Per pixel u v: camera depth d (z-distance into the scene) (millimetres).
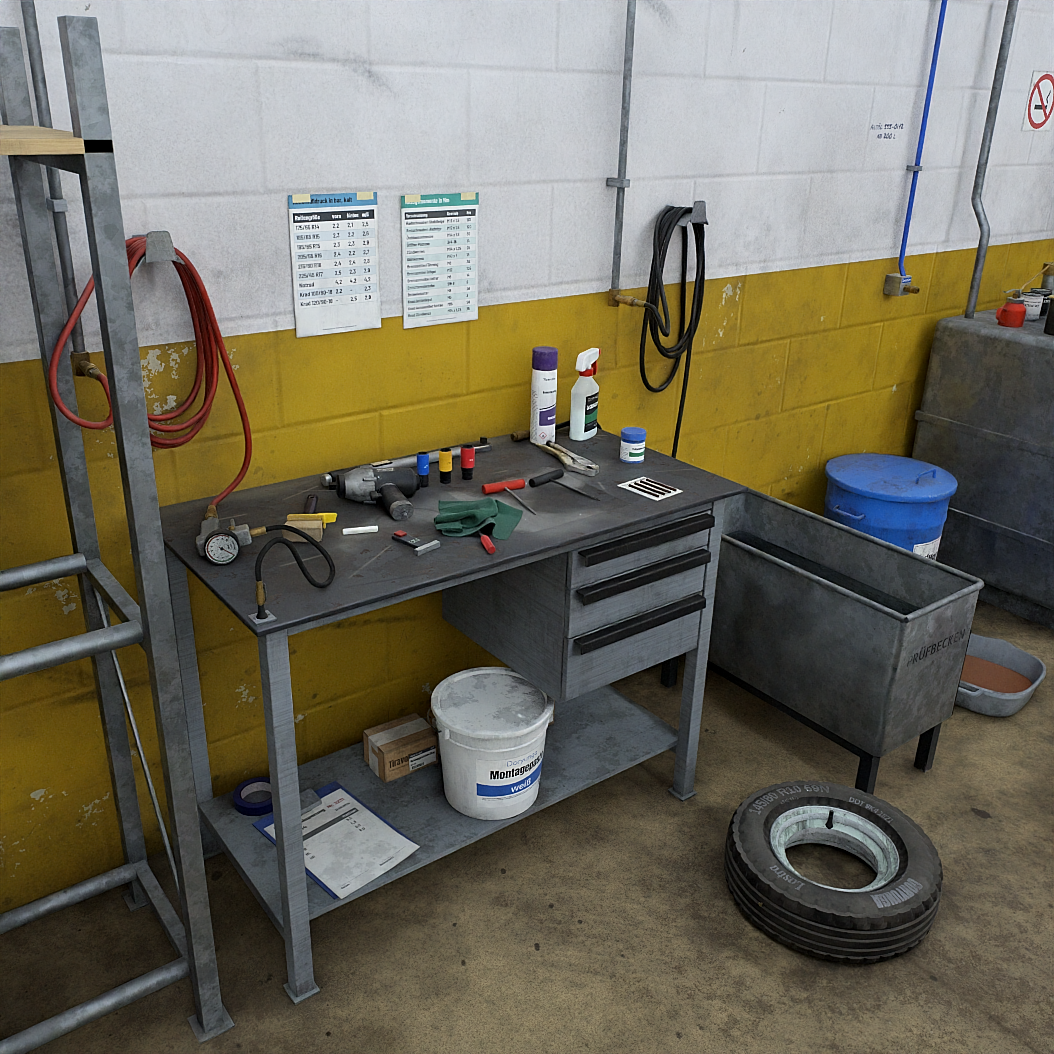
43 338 1773
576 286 2642
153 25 1843
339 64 2073
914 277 3551
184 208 1981
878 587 2838
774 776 2767
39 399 1935
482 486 2249
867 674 2516
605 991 2090
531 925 2251
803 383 3365
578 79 2436
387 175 2217
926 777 2780
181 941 2037
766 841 2338
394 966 2136
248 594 1780
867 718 2546
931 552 3321
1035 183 3828
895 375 3681
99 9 1783
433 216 2314
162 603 1618
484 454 2498
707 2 2596
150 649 1640
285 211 2105
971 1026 2033
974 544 3685
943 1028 2027
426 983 2098
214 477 2204
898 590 2787
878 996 2095
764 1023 2027
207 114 1949
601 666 2289
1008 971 2164
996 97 3374
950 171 3474
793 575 2638
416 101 2202
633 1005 2060
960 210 3587
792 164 2986
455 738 2252
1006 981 2139
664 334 2585
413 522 2094
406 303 2346
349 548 1968
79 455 1877
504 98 2330
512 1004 2055
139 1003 2035
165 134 1916
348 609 1757
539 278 2561
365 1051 1946
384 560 1922
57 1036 1817
